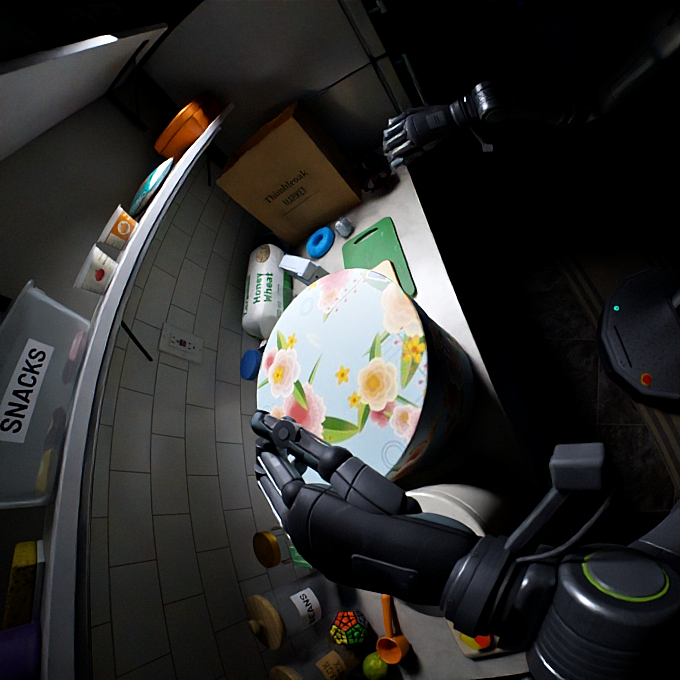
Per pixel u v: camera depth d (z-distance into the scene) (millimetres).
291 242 797
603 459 101
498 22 2347
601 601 69
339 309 362
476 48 3049
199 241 547
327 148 697
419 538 113
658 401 1021
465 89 2866
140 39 218
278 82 621
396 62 768
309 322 368
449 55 3097
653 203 1557
